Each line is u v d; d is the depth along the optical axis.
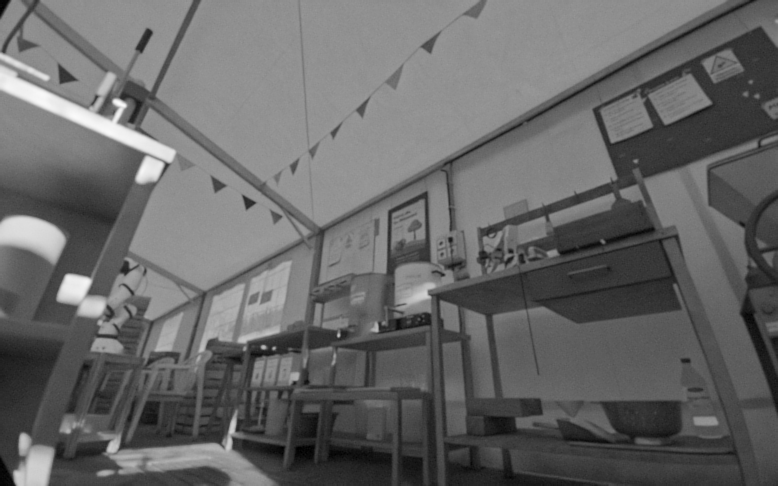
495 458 1.809
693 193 1.593
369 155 3.014
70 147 0.591
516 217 2.009
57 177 0.671
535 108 2.355
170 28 2.508
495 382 1.775
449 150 2.803
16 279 0.588
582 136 2.099
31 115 0.520
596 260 1.108
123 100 1.094
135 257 5.734
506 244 1.513
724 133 1.565
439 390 1.372
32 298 0.612
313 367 3.241
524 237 2.135
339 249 3.612
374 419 1.898
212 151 3.258
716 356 0.845
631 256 1.042
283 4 2.198
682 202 1.615
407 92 2.473
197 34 2.500
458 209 2.621
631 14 1.858
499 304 1.733
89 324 0.485
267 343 2.767
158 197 4.259
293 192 3.657
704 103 1.654
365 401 2.028
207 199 4.069
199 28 2.461
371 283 2.298
